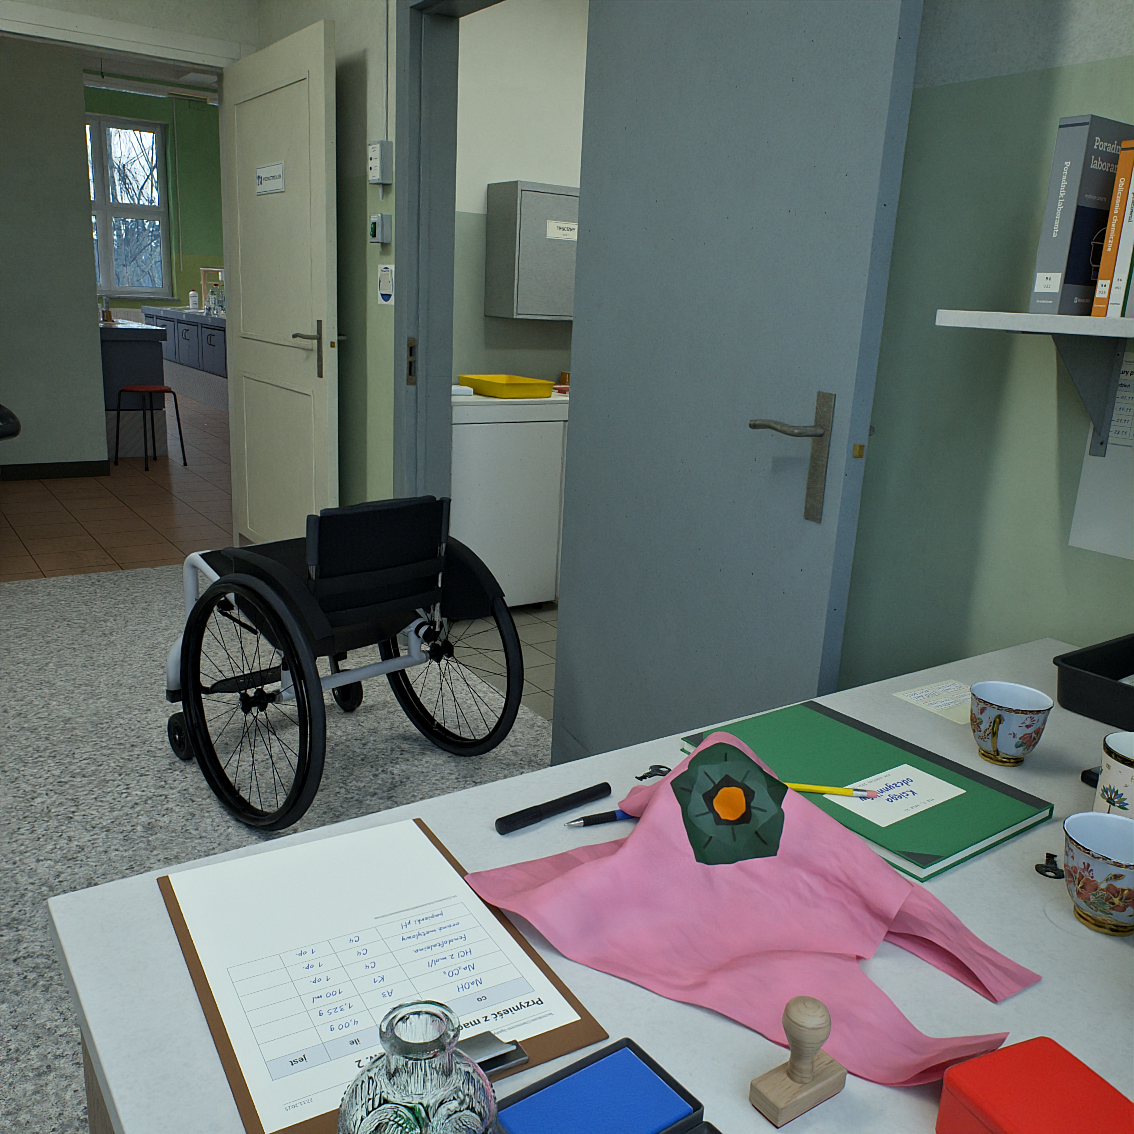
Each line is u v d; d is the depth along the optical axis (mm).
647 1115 590
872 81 1426
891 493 1845
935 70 1684
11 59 5588
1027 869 903
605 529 2324
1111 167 1323
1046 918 831
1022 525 1643
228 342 4571
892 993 729
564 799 957
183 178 13212
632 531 2198
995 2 1587
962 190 1667
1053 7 1514
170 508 5577
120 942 741
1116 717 1225
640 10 2038
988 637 1715
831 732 1136
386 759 2745
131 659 3362
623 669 2277
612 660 2328
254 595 2212
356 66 3460
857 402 1508
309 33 3368
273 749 2769
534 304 4893
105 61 12215
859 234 1468
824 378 1560
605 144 2217
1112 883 788
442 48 3180
